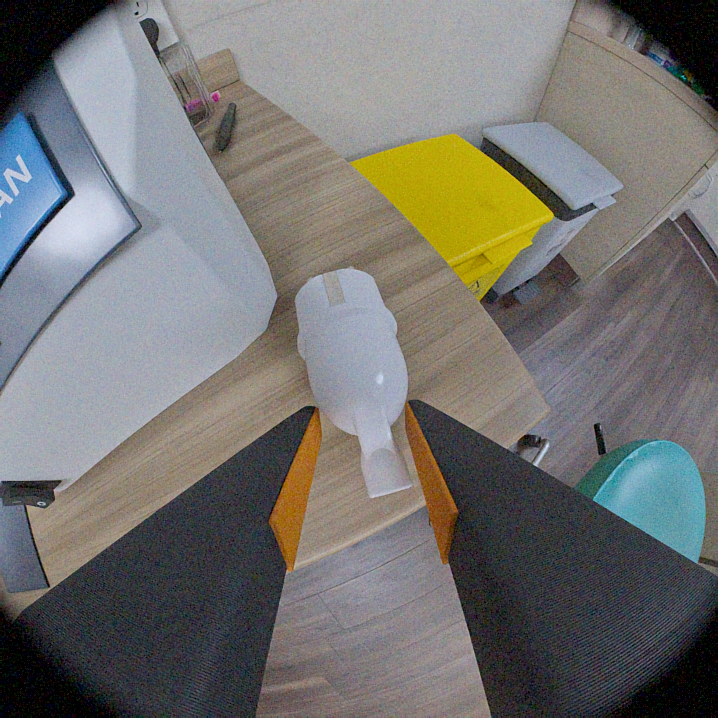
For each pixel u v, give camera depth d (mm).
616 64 241
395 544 744
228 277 78
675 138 248
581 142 509
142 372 77
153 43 131
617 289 935
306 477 68
